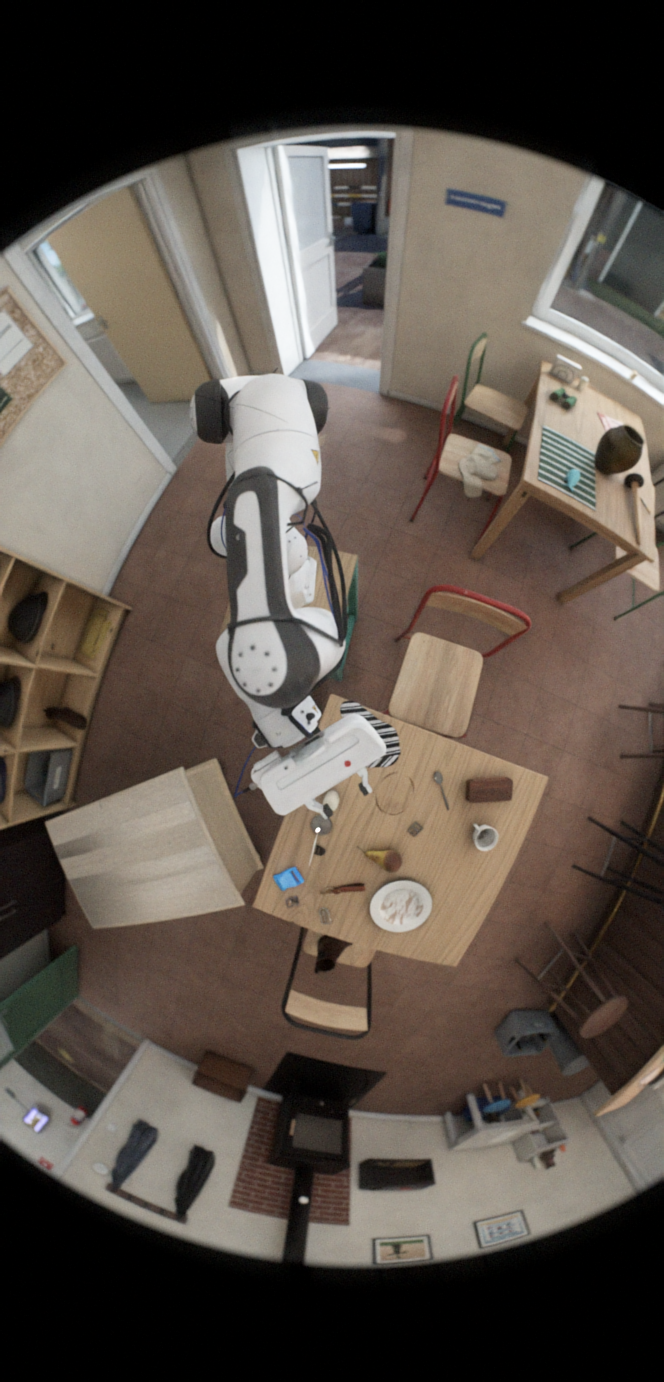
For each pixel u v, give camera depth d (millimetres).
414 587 1725
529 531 1753
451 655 1241
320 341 1869
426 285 861
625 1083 533
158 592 1730
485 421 1753
